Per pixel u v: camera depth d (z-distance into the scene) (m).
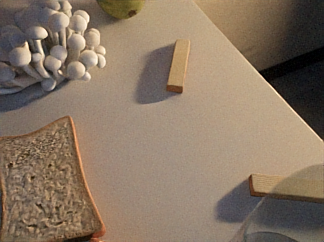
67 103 0.331
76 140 0.289
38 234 0.239
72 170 0.270
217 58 0.376
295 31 1.162
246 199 0.274
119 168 0.288
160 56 0.376
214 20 0.913
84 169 0.287
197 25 0.411
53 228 0.242
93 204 0.253
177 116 0.325
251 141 0.309
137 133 0.311
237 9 0.924
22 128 0.312
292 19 1.094
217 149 0.303
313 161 0.298
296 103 1.295
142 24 0.410
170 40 0.393
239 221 0.263
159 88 0.346
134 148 0.301
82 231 0.240
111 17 0.417
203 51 0.383
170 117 0.324
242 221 0.263
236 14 0.939
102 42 0.388
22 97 0.334
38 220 0.245
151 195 0.274
